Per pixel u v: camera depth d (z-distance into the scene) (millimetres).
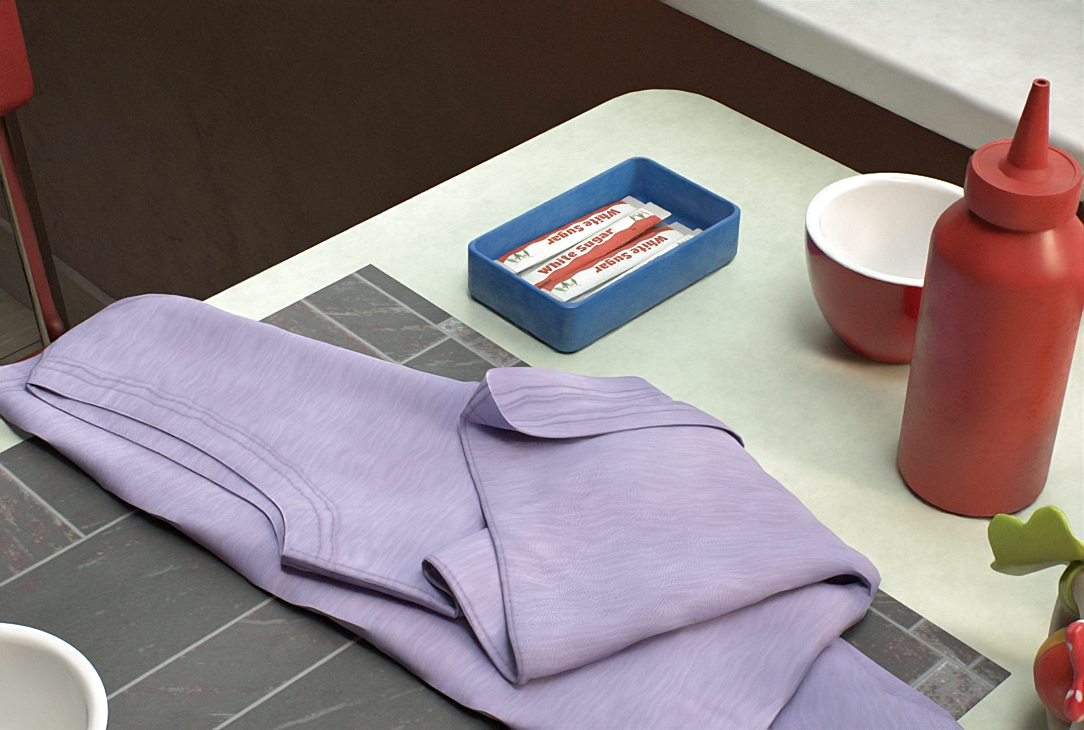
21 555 851
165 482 878
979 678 807
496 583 815
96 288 2121
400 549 833
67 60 1974
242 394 927
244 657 808
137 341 953
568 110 1468
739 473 872
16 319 2227
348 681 799
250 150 1801
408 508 863
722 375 958
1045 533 761
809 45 1109
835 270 928
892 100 1083
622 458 866
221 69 1781
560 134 1124
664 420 899
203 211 1905
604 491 851
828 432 927
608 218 1036
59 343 954
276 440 902
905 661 814
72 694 725
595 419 903
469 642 804
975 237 817
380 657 810
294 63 1696
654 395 927
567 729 765
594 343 976
